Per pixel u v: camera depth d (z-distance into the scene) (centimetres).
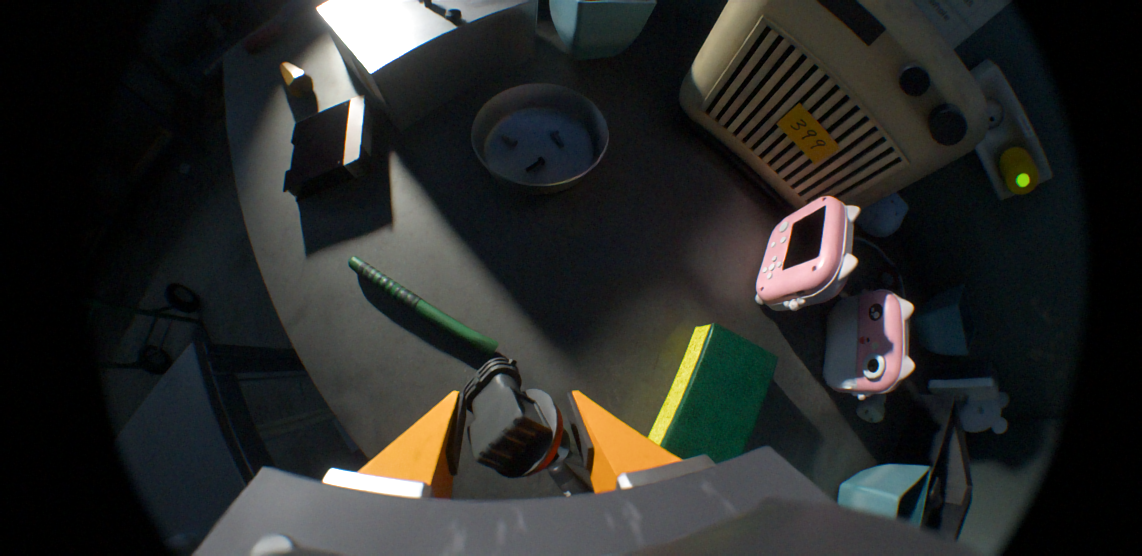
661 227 25.0
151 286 61.4
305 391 79.1
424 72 20.0
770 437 21.6
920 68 8.4
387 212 21.3
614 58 30.4
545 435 7.9
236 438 14.1
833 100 14.9
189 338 65.8
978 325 24.3
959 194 21.0
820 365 24.4
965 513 16.9
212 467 10.9
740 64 18.2
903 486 13.7
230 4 63.2
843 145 16.8
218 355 16.7
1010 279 17.1
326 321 18.1
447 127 24.2
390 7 18.5
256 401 71.2
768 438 21.5
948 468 18.9
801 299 18.9
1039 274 12.3
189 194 80.6
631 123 27.6
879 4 8.1
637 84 29.6
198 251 77.0
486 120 23.1
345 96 23.5
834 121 16.0
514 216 23.0
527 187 21.6
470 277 21.2
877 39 9.7
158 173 74.2
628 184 25.6
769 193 27.5
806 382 23.6
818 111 16.4
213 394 13.8
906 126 12.0
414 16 18.4
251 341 77.2
